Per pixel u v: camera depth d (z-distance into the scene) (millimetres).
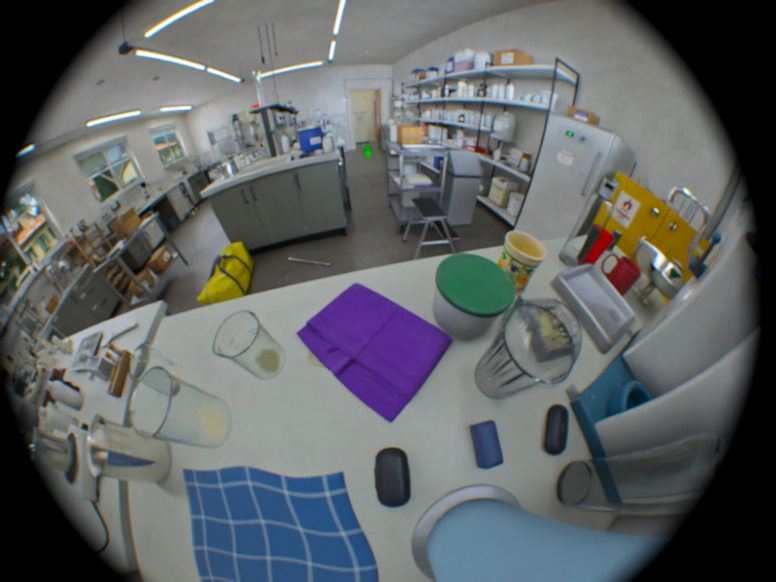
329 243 2060
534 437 191
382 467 178
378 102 4952
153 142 2320
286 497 161
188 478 146
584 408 176
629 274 277
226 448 195
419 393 258
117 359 227
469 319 263
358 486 178
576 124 736
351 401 255
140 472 92
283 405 249
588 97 702
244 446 202
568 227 1184
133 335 317
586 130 687
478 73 1576
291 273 1780
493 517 91
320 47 2230
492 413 226
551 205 1289
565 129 847
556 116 855
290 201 1657
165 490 117
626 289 299
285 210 1707
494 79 1598
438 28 1518
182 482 138
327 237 2142
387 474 171
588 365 241
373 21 1412
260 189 1483
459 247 1929
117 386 199
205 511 118
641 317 275
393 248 1945
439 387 261
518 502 131
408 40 2136
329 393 263
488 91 1668
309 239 2101
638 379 159
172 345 307
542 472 154
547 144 1074
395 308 336
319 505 158
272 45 1643
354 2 886
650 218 490
